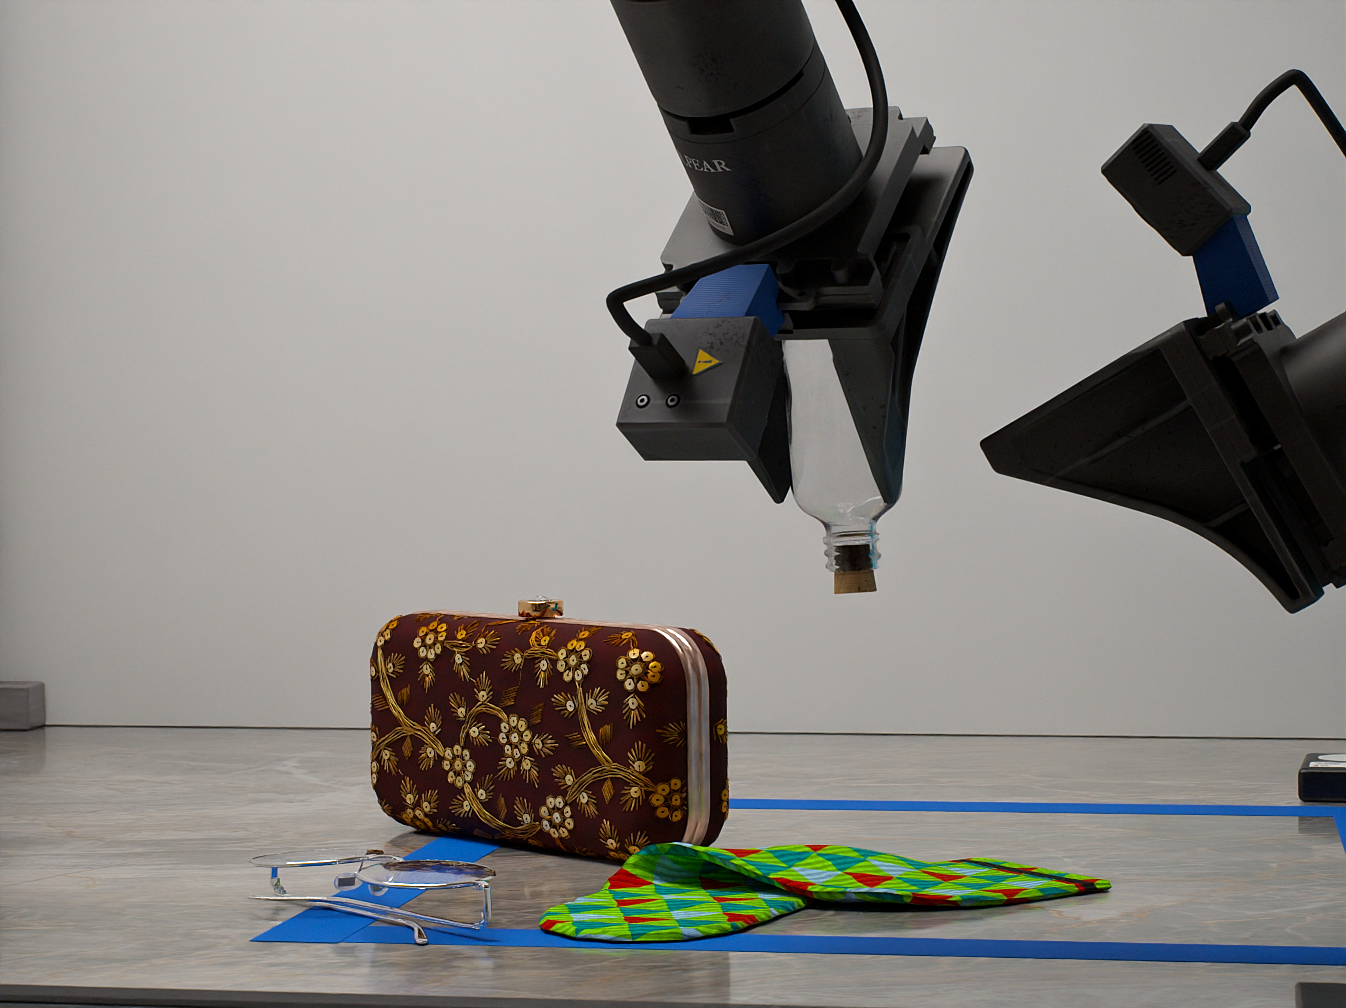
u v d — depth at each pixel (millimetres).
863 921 1126
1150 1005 967
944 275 1726
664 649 1253
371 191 1783
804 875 1171
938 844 1316
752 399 970
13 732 1796
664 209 1753
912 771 1570
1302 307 1691
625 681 1250
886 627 1738
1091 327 1712
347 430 1791
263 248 1796
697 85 975
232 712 1810
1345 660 1693
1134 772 1558
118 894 1203
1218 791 1481
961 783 1520
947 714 1734
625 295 943
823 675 1746
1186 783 1512
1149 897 1173
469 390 1777
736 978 1018
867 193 1020
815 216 944
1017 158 1716
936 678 1734
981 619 1729
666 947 1075
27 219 1822
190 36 1800
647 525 1761
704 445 972
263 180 1795
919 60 1724
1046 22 1711
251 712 1807
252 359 1800
